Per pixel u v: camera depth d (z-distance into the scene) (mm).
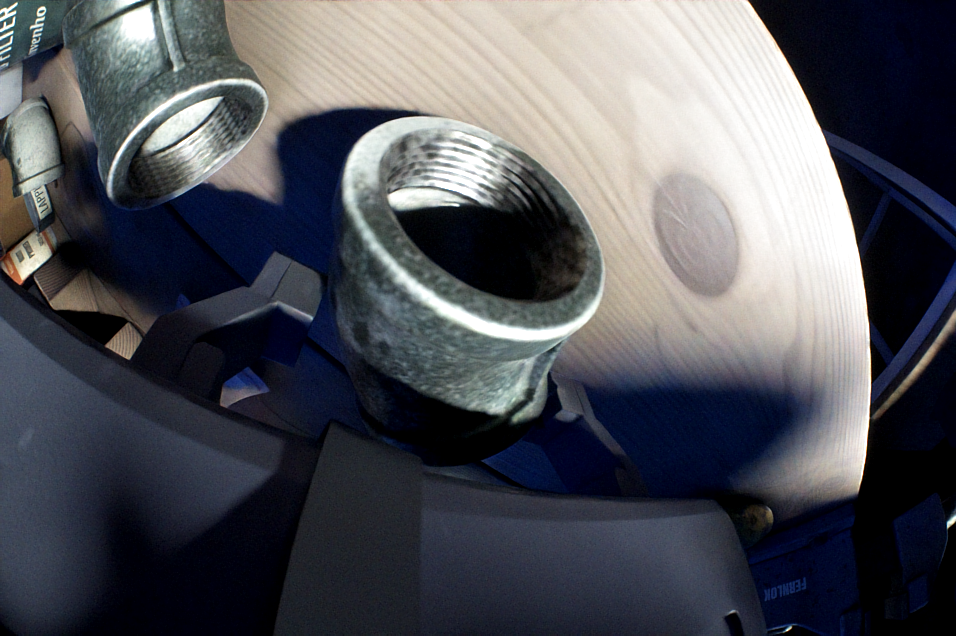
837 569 142
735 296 93
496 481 199
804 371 101
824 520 169
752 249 83
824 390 104
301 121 90
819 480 144
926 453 1016
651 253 93
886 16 259
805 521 185
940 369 189
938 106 296
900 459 1239
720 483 159
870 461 1313
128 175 57
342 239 51
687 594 50
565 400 97
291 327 66
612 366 122
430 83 78
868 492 1366
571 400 99
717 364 110
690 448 143
